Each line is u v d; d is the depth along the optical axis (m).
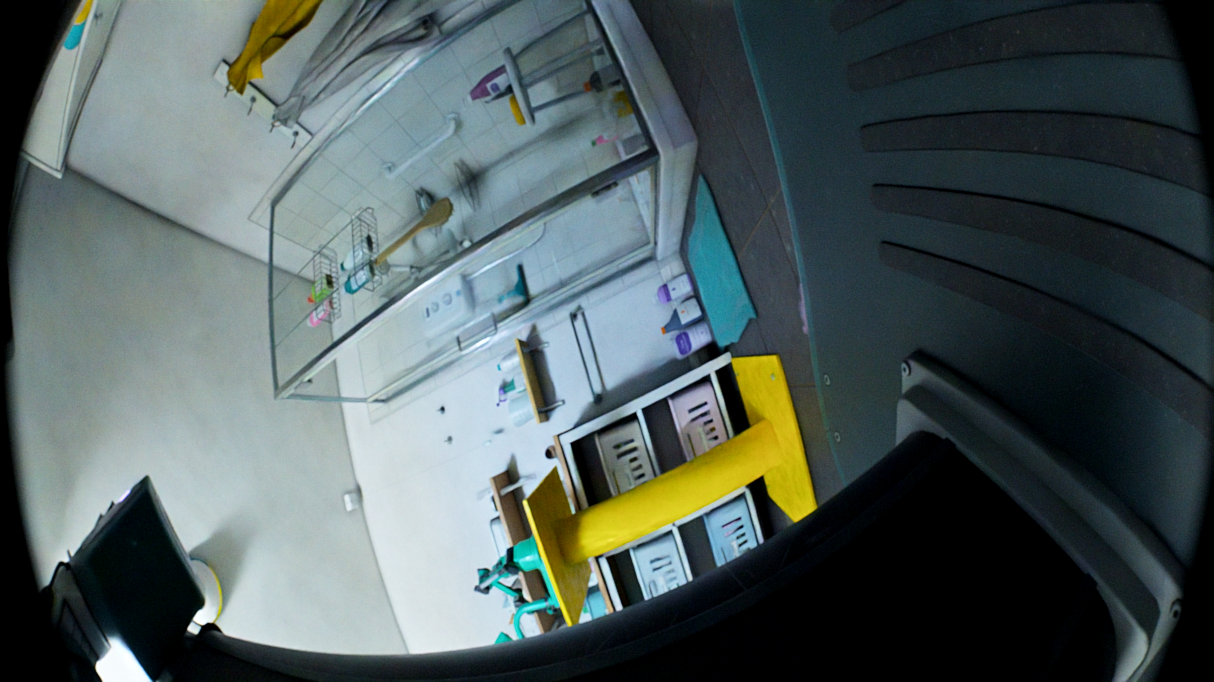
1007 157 0.055
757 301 0.968
